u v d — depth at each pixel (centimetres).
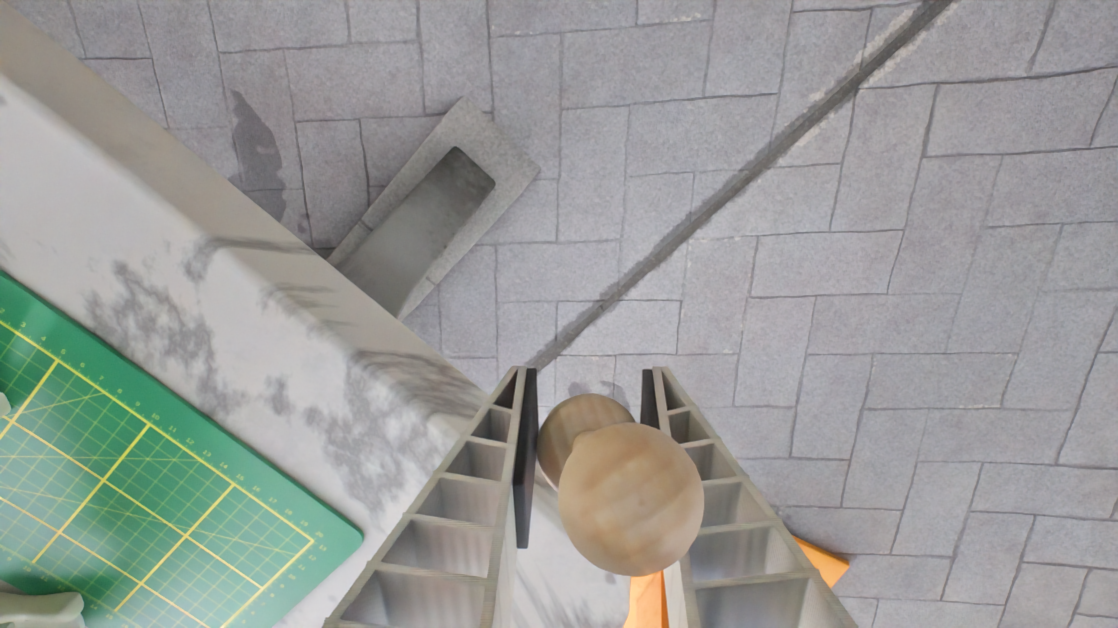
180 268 34.0
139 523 40.7
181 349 35.9
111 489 39.9
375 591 10.7
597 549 5.9
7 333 36.3
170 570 42.0
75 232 33.8
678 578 10.6
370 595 10.6
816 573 10.3
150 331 35.6
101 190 32.8
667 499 5.8
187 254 33.6
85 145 32.1
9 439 39.1
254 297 34.1
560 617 40.4
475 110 105.3
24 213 33.7
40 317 35.6
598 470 5.9
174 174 34.5
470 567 11.6
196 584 42.2
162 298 34.8
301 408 36.5
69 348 36.2
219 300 34.4
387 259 85.0
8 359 36.9
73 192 33.0
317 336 34.6
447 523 11.2
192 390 36.9
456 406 37.7
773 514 11.3
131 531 41.0
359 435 36.8
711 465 13.0
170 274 34.2
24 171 32.8
